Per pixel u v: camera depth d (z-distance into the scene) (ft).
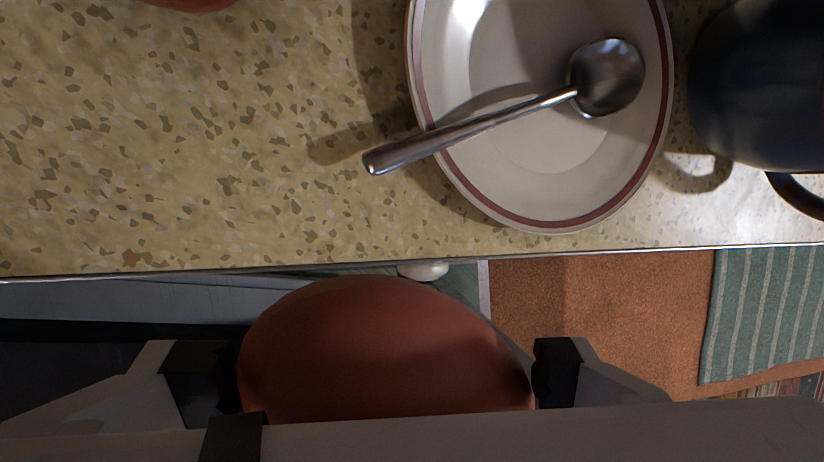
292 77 0.635
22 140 0.550
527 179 0.812
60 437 0.245
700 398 5.549
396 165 0.683
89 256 0.617
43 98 0.544
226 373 0.383
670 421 0.343
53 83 0.543
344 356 0.357
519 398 0.469
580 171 0.849
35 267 0.599
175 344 0.366
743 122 0.786
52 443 0.240
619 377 0.432
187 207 0.641
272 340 0.358
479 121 0.702
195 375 0.346
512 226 0.806
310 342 0.355
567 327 4.342
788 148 0.762
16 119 0.541
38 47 0.525
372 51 0.662
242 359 0.371
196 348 0.367
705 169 0.987
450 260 0.829
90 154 0.580
